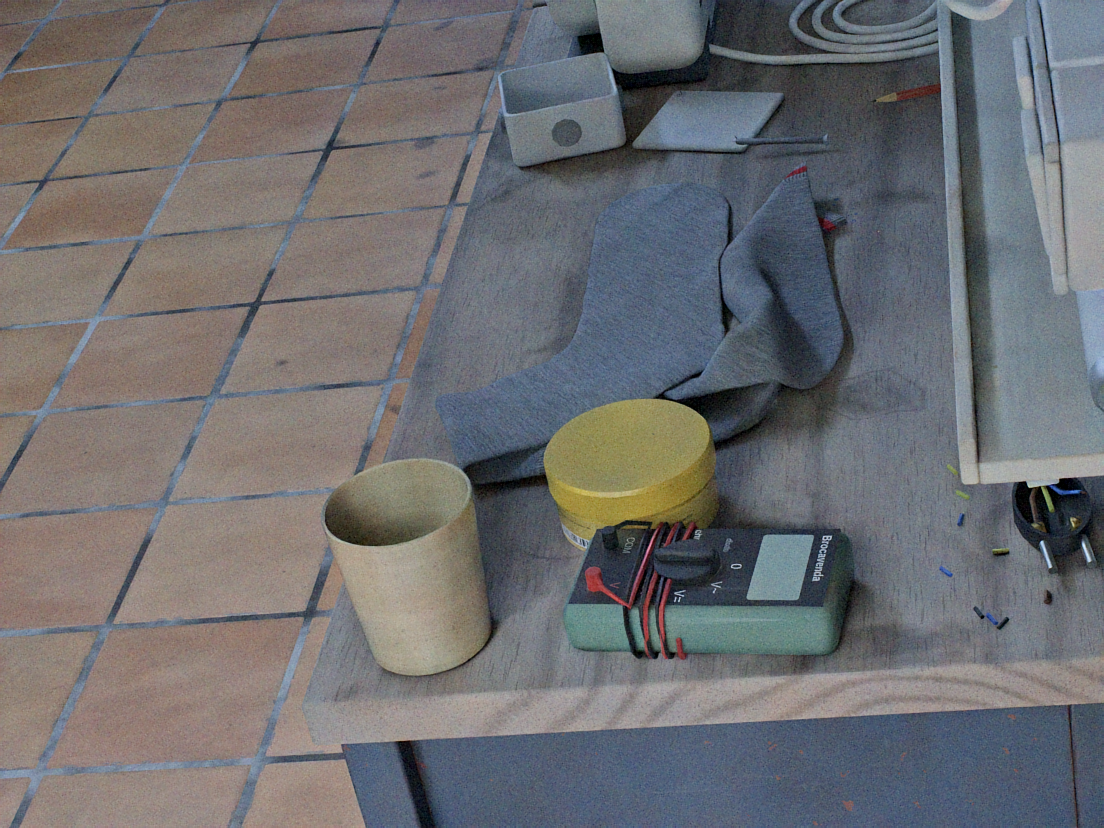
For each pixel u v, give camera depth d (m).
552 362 1.331
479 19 4.152
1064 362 1.030
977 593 1.082
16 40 4.504
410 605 1.076
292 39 4.237
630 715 1.080
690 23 1.613
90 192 3.802
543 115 1.554
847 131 1.533
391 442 1.297
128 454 3.040
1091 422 0.985
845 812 1.130
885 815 1.127
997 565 1.098
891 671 1.046
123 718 2.543
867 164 1.486
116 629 2.696
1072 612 1.057
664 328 1.342
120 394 3.186
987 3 1.389
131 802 2.414
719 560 1.087
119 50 4.352
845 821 1.133
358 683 1.110
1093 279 0.921
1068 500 1.127
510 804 1.155
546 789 1.146
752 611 1.056
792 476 1.194
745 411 1.237
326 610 2.652
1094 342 0.999
